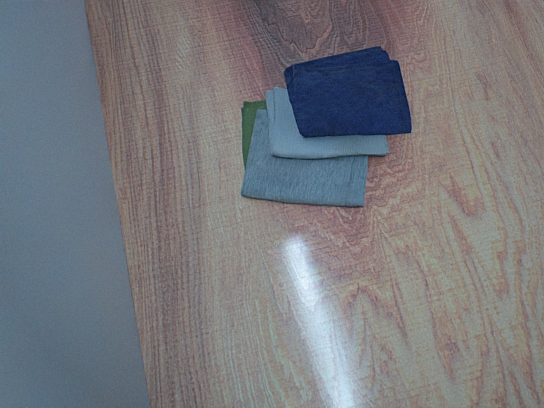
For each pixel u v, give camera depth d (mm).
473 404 522
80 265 453
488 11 776
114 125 684
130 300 565
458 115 688
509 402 522
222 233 611
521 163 652
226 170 651
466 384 530
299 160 647
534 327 557
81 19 738
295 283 582
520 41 748
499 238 605
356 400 524
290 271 588
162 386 532
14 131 403
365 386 530
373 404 522
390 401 523
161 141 672
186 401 525
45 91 500
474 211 622
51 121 491
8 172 372
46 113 484
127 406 462
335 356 544
